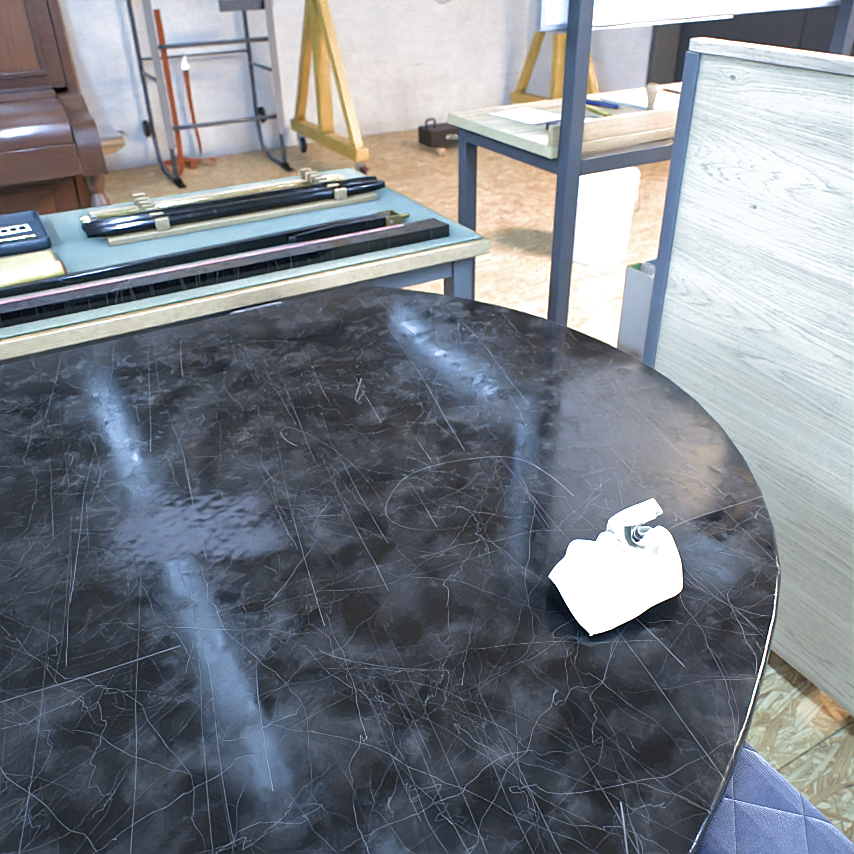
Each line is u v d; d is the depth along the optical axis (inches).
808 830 21.19
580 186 130.55
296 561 29.16
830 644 56.20
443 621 26.55
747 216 52.54
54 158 97.69
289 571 28.71
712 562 28.77
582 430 36.34
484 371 41.24
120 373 41.66
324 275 52.47
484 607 27.06
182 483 33.35
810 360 51.31
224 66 196.83
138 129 193.73
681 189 56.83
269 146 211.18
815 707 59.71
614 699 23.79
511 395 39.12
